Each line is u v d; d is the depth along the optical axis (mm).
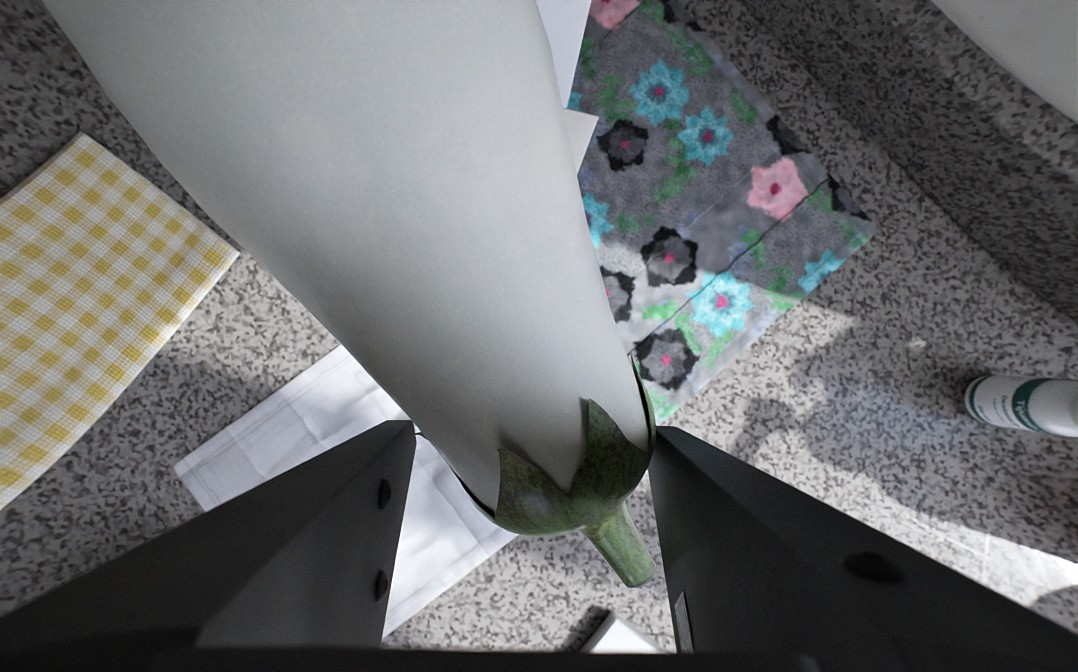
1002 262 388
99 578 60
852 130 388
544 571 378
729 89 381
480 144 91
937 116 340
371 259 94
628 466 123
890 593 60
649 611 381
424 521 374
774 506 86
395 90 82
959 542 389
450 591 376
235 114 81
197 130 84
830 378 386
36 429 363
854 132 388
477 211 94
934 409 389
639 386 135
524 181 98
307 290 103
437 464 375
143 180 367
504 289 102
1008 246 376
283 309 373
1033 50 308
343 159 84
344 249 93
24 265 365
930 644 52
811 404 386
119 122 370
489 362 107
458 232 94
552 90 105
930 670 50
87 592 57
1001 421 367
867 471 387
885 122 370
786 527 77
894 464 388
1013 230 364
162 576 60
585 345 116
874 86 355
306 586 75
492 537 376
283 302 373
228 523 74
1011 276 391
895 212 389
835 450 386
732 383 384
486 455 118
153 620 52
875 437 387
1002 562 390
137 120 91
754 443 384
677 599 119
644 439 128
